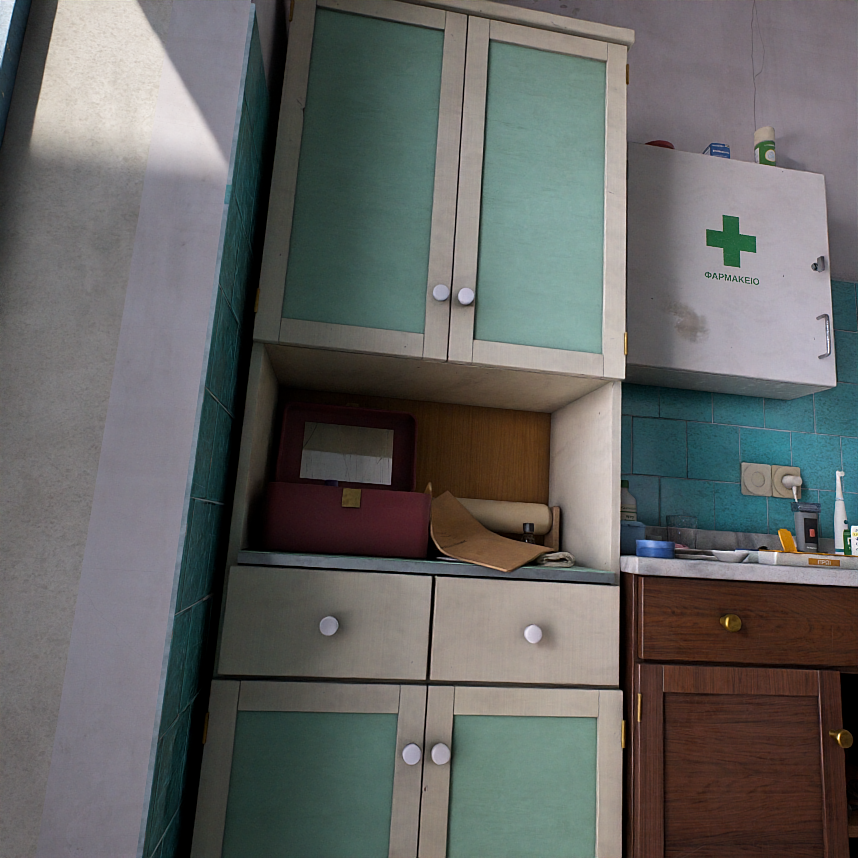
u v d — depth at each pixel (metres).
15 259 0.810
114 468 0.787
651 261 1.429
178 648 0.805
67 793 0.719
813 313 1.479
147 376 0.813
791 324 1.464
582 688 1.047
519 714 1.015
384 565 1.020
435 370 1.165
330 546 1.054
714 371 1.408
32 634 0.740
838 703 1.084
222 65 0.904
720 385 1.508
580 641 1.052
